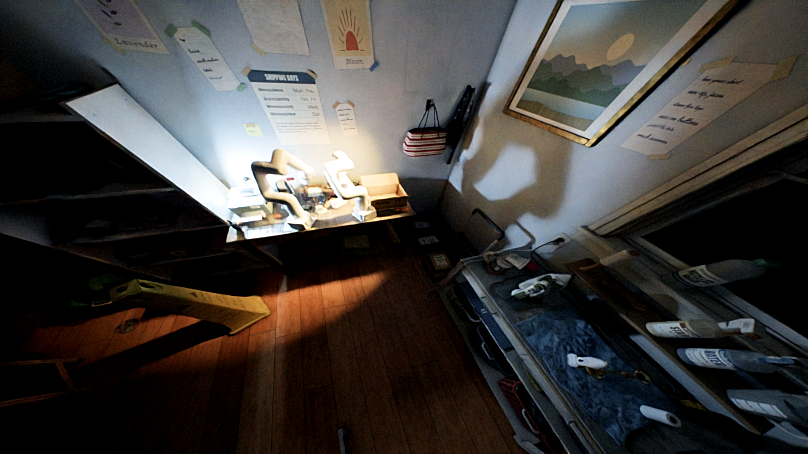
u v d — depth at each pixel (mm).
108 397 1233
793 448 562
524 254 1159
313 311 1662
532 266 1050
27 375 1189
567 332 858
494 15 913
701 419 650
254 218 1191
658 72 579
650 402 704
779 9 423
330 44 863
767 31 440
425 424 1218
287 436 1154
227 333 1515
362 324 1609
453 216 1992
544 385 809
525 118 990
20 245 1367
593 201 839
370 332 1570
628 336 863
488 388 1357
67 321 1519
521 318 894
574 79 772
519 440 1146
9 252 1395
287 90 969
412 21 863
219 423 1178
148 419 1175
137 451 1087
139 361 1367
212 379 1319
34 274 1643
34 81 703
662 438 642
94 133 851
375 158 1457
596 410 680
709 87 522
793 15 413
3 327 1351
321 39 843
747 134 494
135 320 1543
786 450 574
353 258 1858
